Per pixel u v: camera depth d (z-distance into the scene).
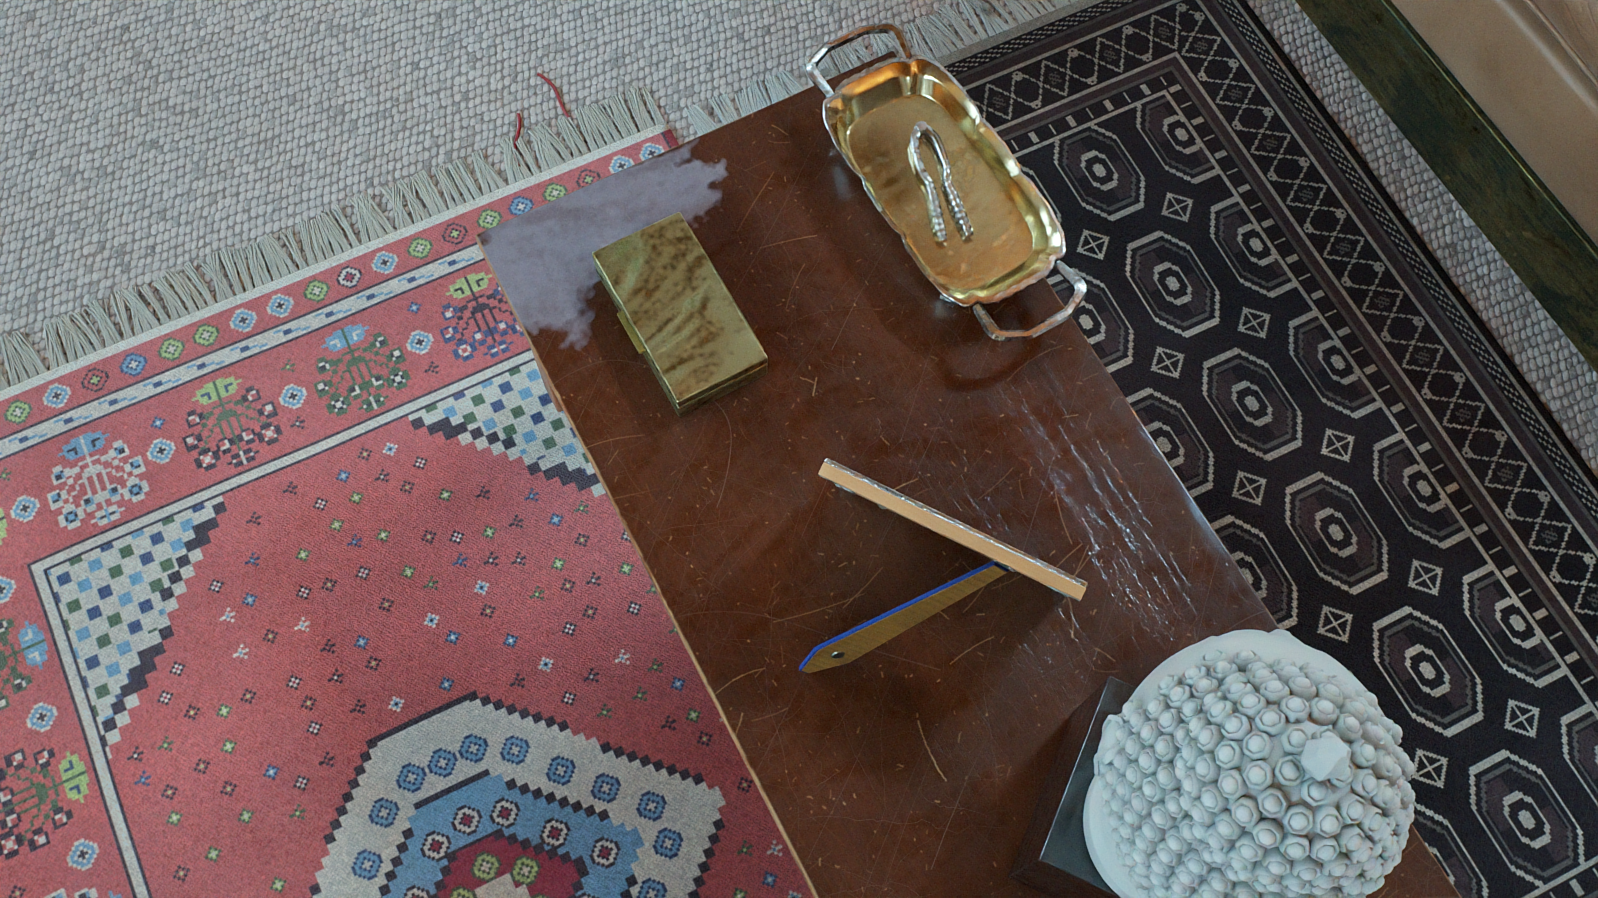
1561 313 1.656
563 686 1.495
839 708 1.162
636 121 1.755
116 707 1.480
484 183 1.716
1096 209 1.714
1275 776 0.722
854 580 1.201
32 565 1.533
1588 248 1.573
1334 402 1.626
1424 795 1.468
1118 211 1.713
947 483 1.234
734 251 1.313
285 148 1.733
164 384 1.612
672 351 1.238
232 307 1.648
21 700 1.481
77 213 1.696
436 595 1.528
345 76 1.772
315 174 1.721
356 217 1.700
